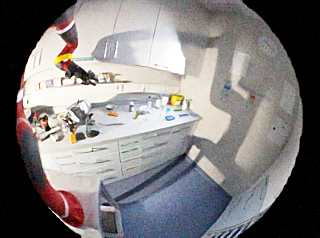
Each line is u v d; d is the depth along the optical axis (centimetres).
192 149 158.8
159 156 126.1
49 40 21.7
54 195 9.8
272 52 36.9
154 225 67.8
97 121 80.5
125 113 103.8
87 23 36.0
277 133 48.9
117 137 69.1
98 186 32.7
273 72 47.3
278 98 49.0
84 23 34.5
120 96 116.4
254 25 38.4
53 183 21.4
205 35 95.4
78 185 28.8
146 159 111.8
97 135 65.6
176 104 151.2
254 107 75.7
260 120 70.9
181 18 68.8
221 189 111.0
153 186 116.7
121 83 104.0
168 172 141.7
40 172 7.8
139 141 88.8
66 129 50.0
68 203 15.8
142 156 104.0
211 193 111.2
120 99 118.4
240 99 88.5
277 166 38.4
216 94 113.2
